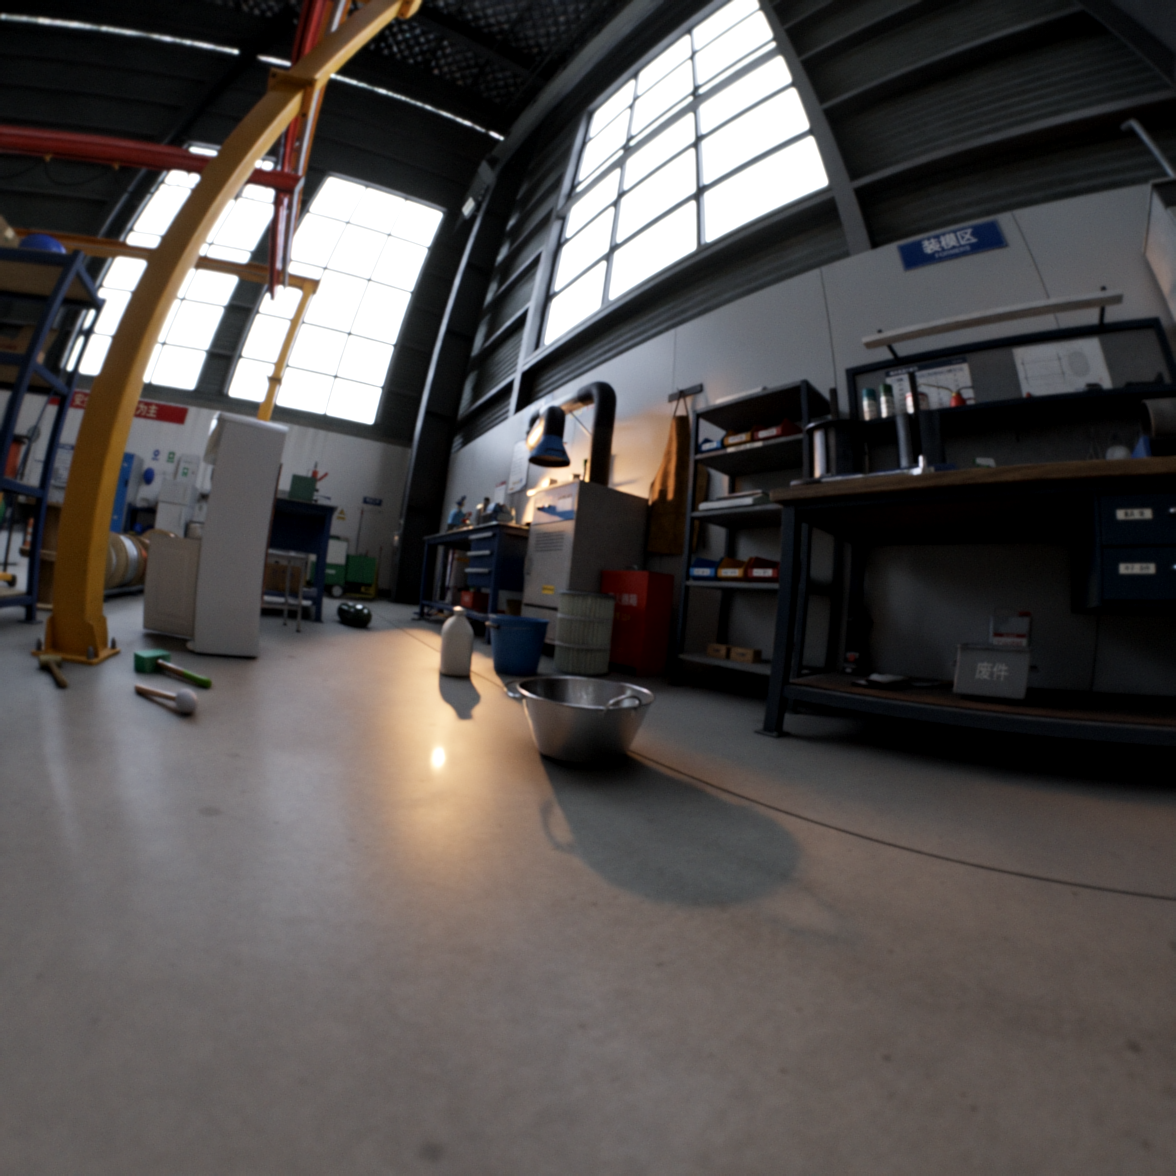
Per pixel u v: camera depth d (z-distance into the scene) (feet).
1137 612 2.245
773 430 6.206
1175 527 1.491
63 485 11.925
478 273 23.488
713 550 8.313
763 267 8.723
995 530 4.209
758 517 6.702
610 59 18.453
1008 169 3.824
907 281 5.374
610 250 13.916
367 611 9.535
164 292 2.665
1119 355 2.730
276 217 8.596
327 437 22.851
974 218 4.678
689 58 11.853
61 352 11.515
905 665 5.248
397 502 25.821
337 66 3.378
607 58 20.049
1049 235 3.248
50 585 3.290
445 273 29.011
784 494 4.489
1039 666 3.717
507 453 16.339
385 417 27.055
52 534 3.328
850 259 6.215
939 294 4.948
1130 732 1.614
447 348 22.652
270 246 9.827
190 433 17.316
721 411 7.169
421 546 22.157
